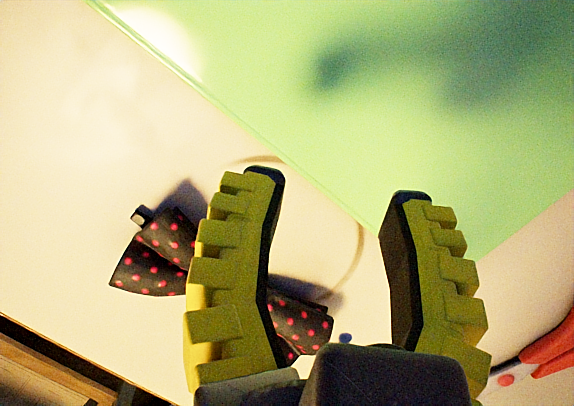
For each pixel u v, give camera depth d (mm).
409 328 123
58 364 1211
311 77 206
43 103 220
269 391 92
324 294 280
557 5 190
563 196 248
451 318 121
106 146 232
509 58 201
